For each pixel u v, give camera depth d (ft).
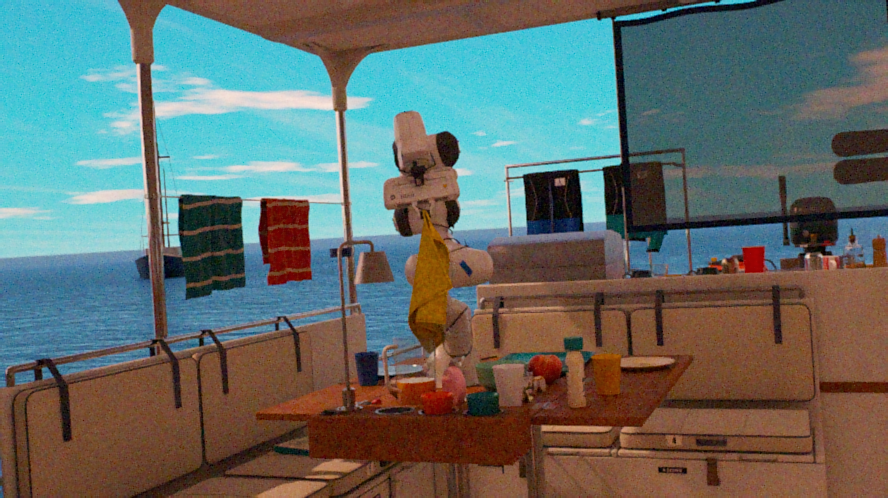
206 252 9.922
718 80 11.212
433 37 12.633
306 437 10.754
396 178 7.553
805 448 9.275
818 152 10.721
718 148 11.213
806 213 10.794
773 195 11.073
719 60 11.212
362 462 9.321
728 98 11.215
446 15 11.467
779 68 10.947
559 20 12.020
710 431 9.701
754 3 11.125
